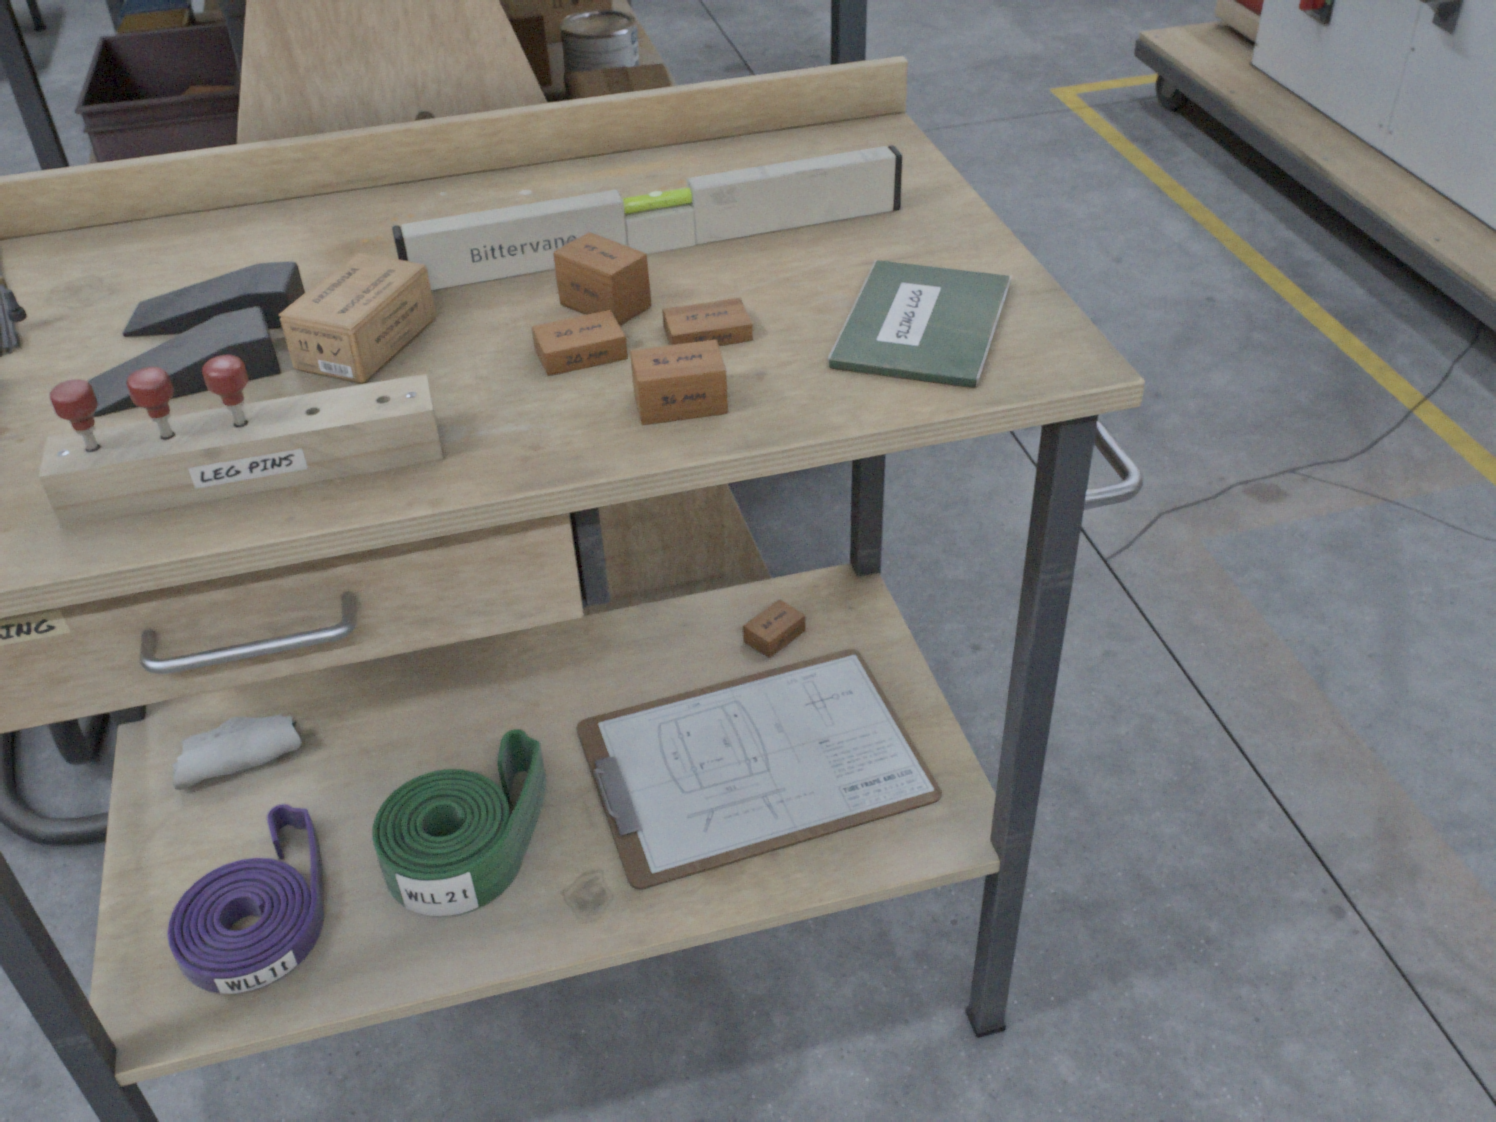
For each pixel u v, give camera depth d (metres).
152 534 0.885
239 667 0.976
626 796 1.401
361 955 1.278
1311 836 1.718
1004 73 3.572
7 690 0.937
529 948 1.278
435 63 1.247
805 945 1.622
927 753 1.442
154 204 1.214
